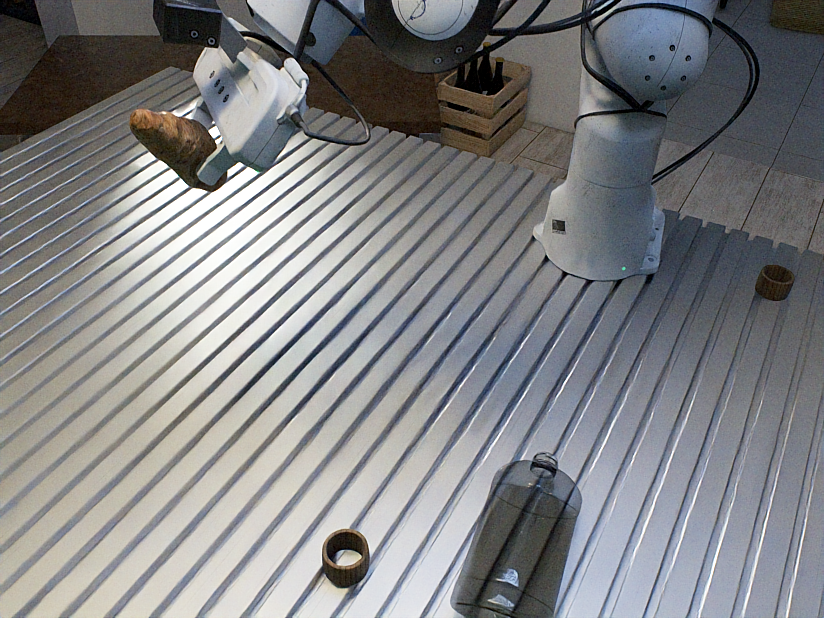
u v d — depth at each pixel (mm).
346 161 1310
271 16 660
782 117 3143
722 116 3139
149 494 795
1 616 694
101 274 1066
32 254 1101
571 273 1084
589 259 1065
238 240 1133
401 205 1217
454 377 931
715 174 2791
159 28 650
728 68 3500
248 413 881
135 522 770
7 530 760
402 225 1170
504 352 965
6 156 1301
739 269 1124
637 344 981
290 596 714
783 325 1015
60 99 2167
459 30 585
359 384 919
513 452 846
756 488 816
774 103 3239
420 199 1226
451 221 1181
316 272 1079
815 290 1090
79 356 954
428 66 609
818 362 963
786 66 3530
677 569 743
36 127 2071
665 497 805
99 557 740
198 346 962
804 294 1064
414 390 914
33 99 2163
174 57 2397
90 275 1069
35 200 1203
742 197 2677
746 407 903
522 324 1005
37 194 1215
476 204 1218
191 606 704
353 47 2483
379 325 998
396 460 835
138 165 1287
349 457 836
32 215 1171
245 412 882
